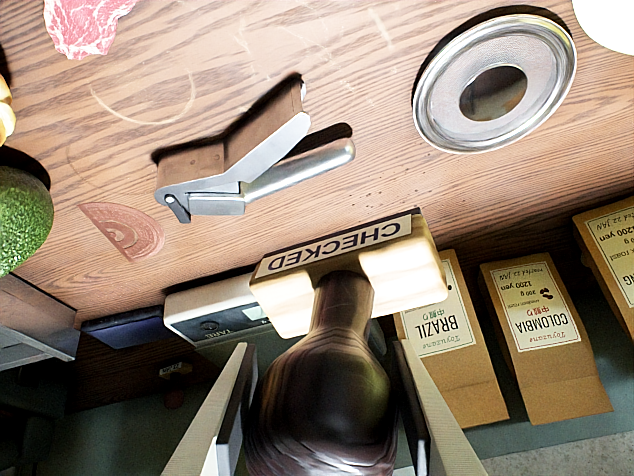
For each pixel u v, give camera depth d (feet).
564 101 1.344
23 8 0.952
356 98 1.240
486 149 1.411
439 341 1.698
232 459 0.256
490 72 1.182
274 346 1.978
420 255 0.377
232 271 1.824
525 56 1.167
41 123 1.175
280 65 1.132
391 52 1.144
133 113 1.187
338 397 0.265
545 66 1.237
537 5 1.094
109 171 1.331
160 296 1.901
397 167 1.474
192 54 1.080
